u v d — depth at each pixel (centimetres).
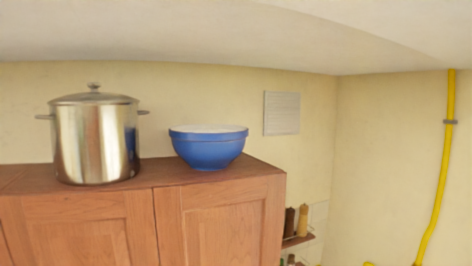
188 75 92.0
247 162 85.4
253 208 71.3
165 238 60.5
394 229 92.6
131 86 83.7
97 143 54.6
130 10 34.5
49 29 38.7
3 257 42.4
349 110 118.0
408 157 88.5
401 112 91.3
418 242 81.2
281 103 108.2
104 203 53.3
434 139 78.0
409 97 87.5
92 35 46.7
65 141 52.4
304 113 116.7
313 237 114.9
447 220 71.1
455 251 66.2
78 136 52.6
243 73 101.3
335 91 124.2
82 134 52.9
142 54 72.6
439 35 37.4
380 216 100.1
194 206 63.1
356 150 114.4
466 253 62.1
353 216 115.0
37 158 71.7
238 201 68.4
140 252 57.9
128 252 57.3
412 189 86.2
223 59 85.0
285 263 122.7
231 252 69.5
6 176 54.6
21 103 67.7
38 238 47.2
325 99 121.6
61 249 49.3
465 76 65.6
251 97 104.0
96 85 62.3
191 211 63.7
